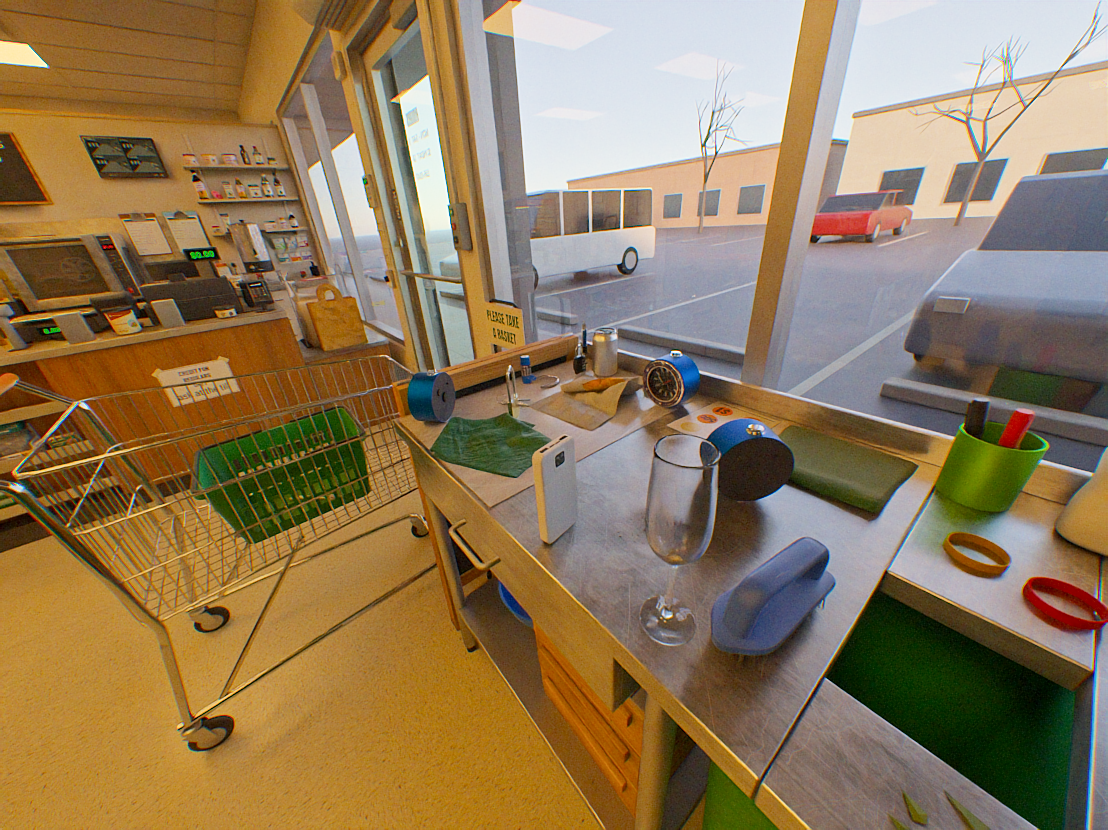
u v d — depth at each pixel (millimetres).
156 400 2053
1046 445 484
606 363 1023
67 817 986
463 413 905
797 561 373
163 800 1004
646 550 504
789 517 539
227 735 1105
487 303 1555
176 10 2859
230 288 2244
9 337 1765
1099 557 450
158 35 3172
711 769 474
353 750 1072
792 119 670
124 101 4520
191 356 2083
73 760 1097
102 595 1617
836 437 710
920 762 299
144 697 1237
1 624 1523
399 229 2314
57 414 1939
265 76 3366
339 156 2734
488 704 1152
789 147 686
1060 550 461
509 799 959
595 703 724
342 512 1993
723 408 837
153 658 1353
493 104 1447
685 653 384
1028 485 545
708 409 840
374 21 1684
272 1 2556
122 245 3049
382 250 2678
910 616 655
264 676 1137
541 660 893
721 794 454
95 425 1083
